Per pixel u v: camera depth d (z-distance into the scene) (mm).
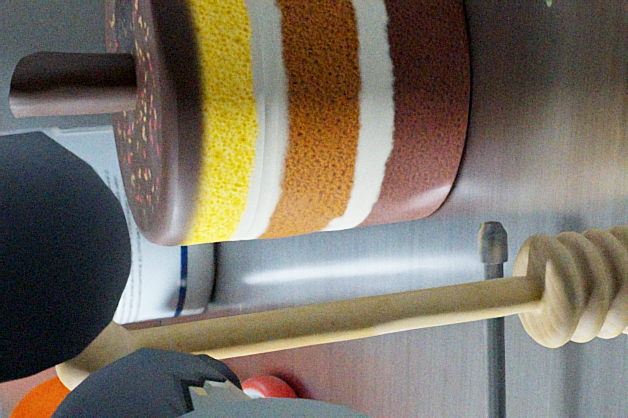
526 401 265
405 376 334
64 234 89
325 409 107
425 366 319
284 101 259
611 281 199
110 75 278
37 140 95
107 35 317
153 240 285
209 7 254
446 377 306
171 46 250
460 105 275
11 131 542
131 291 532
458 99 274
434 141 277
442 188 290
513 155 259
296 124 262
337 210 285
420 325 194
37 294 88
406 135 273
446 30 271
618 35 216
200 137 255
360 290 362
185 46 251
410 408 332
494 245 248
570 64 233
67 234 89
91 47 635
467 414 296
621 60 216
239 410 107
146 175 280
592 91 226
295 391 441
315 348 412
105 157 529
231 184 265
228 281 526
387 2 268
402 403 338
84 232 91
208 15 253
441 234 300
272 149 263
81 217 91
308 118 262
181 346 178
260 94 257
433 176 285
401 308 191
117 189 522
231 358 535
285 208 277
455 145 280
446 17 272
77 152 528
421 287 316
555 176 243
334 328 187
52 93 274
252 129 259
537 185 251
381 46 265
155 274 532
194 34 251
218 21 254
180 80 251
